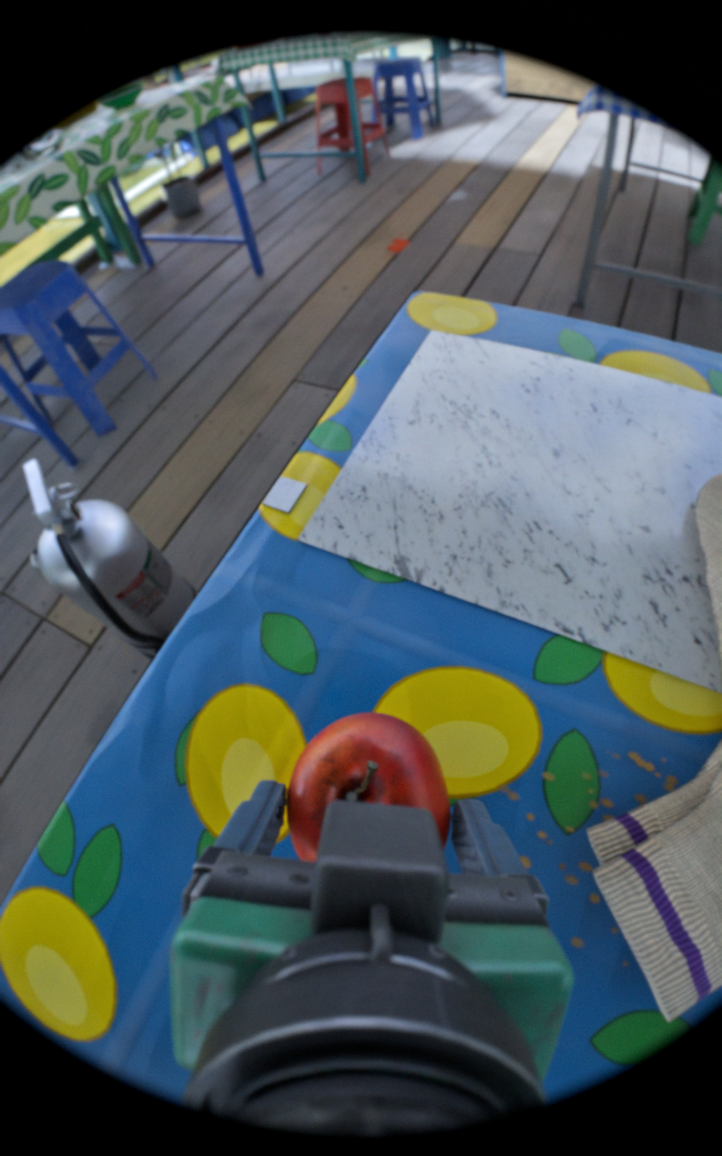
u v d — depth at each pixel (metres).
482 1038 0.057
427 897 0.085
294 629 0.260
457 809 0.177
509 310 0.376
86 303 2.008
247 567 0.284
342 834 0.096
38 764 0.999
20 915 0.202
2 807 0.959
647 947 0.159
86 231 1.917
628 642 0.232
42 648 1.146
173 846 0.213
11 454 1.543
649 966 0.155
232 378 1.565
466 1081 0.055
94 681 1.084
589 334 0.351
